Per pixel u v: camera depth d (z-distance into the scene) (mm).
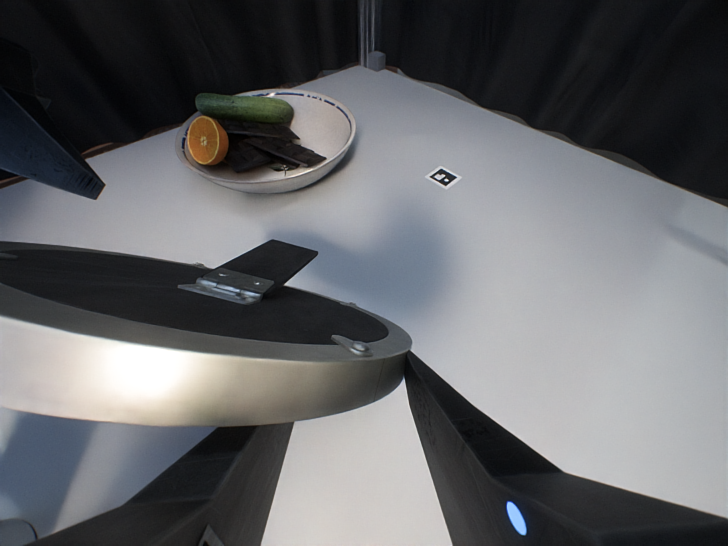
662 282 346
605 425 252
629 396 267
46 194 432
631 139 494
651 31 395
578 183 464
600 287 341
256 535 66
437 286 339
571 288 340
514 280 346
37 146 123
